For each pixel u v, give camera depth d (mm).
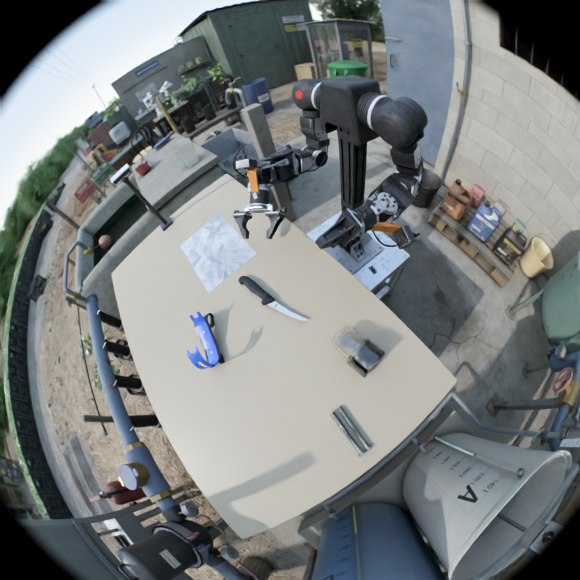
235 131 1740
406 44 806
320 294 638
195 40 1968
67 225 3328
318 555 571
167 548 300
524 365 994
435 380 486
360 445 468
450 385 471
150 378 642
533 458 255
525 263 1160
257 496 455
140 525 585
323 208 1791
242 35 2062
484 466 422
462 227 1329
